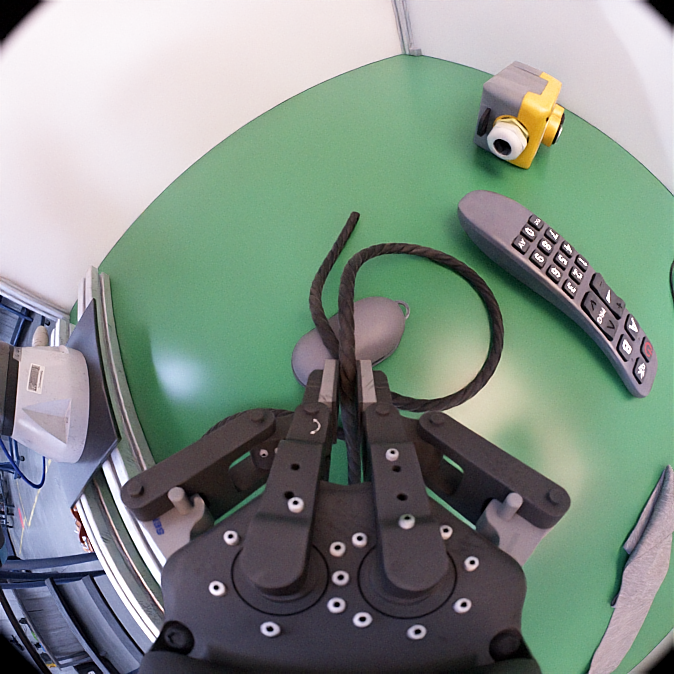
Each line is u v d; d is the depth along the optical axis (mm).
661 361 116
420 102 260
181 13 115
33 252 209
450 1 166
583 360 142
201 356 213
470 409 155
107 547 141
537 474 60
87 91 124
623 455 111
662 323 123
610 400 127
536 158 197
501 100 141
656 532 63
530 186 190
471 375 161
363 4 213
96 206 262
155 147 269
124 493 50
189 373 211
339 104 292
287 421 95
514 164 196
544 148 199
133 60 136
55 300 289
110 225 302
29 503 1395
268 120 320
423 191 211
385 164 231
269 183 260
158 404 211
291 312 204
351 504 60
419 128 241
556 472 127
